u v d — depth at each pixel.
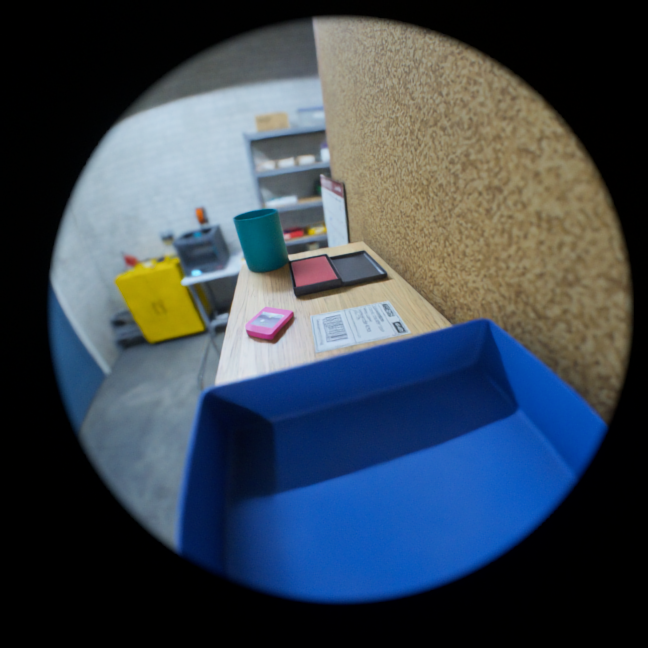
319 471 0.159
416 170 0.281
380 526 0.128
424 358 0.201
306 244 3.005
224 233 2.818
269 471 0.161
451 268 0.262
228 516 0.137
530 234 0.161
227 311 2.859
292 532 0.129
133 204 2.408
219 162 2.443
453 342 0.199
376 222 0.445
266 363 0.259
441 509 0.131
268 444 0.178
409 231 0.334
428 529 0.124
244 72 2.077
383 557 0.115
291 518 0.136
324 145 2.343
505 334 0.178
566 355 0.151
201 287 3.054
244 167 2.528
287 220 2.917
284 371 0.172
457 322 0.273
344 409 0.196
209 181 2.508
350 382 0.194
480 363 0.213
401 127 0.286
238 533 0.129
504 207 0.177
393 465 0.157
